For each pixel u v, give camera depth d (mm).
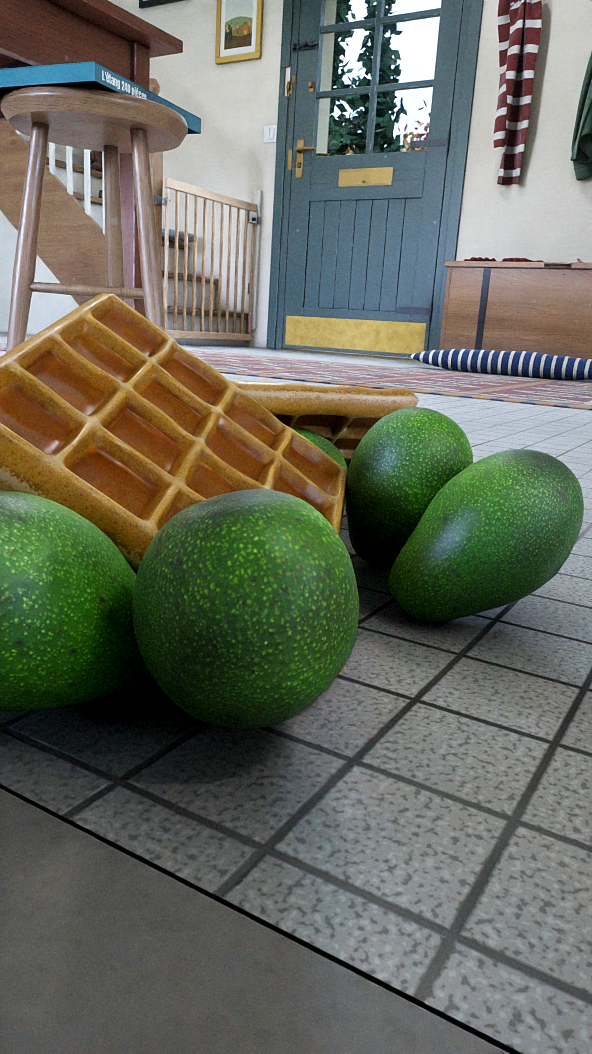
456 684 291
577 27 3345
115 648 231
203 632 190
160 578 196
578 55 3364
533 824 210
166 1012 146
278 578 188
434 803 216
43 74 1111
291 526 194
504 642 335
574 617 371
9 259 4216
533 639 340
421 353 3061
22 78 1126
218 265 4532
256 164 4276
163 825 200
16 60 1794
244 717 206
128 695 267
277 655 191
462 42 3599
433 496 370
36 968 154
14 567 205
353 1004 150
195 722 252
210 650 191
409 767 234
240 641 189
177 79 4433
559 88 3427
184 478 301
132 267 1736
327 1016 147
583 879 189
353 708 268
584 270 3149
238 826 201
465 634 341
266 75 4143
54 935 162
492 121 3598
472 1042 144
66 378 309
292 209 4215
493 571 325
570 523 328
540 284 3248
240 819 204
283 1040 142
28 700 221
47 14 1439
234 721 209
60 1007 145
